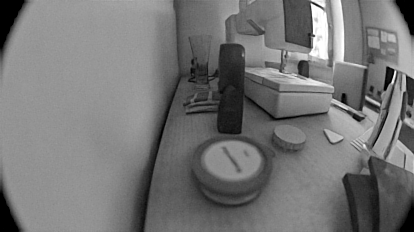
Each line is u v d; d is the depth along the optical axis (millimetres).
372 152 80
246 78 347
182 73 826
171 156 163
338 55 968
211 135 205
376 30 470
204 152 125
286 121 236
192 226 85
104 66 80
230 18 412
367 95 762
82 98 57
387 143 57
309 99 229
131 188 108
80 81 54
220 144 135
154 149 210
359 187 57
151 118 212
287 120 239
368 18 509
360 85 435
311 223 69
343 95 620
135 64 146
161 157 161
